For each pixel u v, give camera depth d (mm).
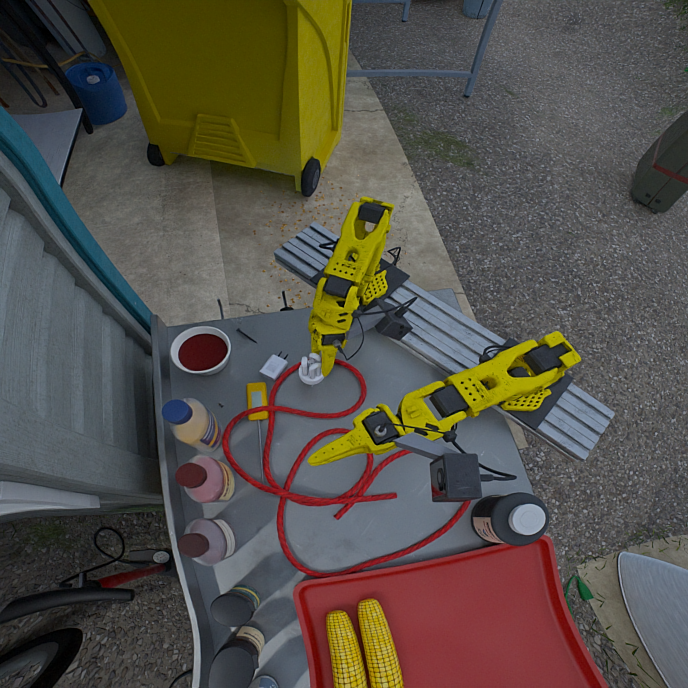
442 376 813
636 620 1340
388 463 726
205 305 1861
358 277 606
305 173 1999
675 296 2024
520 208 2212
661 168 1995
